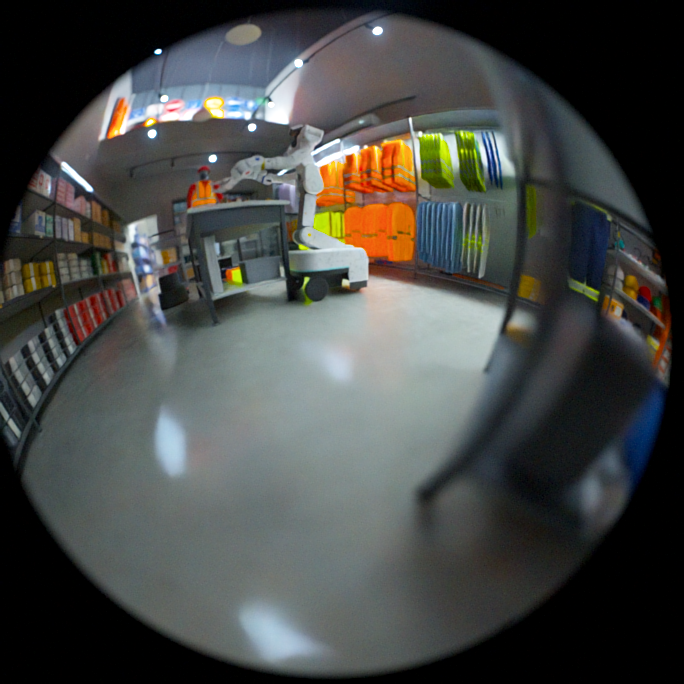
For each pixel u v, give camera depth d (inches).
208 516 9.49
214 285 44.20
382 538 8.75
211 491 11.71
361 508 11.25
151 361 30.67
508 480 5.77
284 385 24.88
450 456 8.68
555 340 3.21
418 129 50.21
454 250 61.87
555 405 4.05
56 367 16.19
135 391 22.16
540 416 4.79
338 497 12.26
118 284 85.67
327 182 92.79
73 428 10.46
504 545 4.53
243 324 44.01
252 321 45.26
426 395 21.61
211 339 38.00
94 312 48.49
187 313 57.91
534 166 5.47
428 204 59.59
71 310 27.63
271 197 175.98
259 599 3.87
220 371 27.79
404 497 11.56
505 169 36.27
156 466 12.30
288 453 16.15
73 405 14.51
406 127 50.91
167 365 29.36
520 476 5.47
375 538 8.83
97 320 51.00
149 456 13.05
